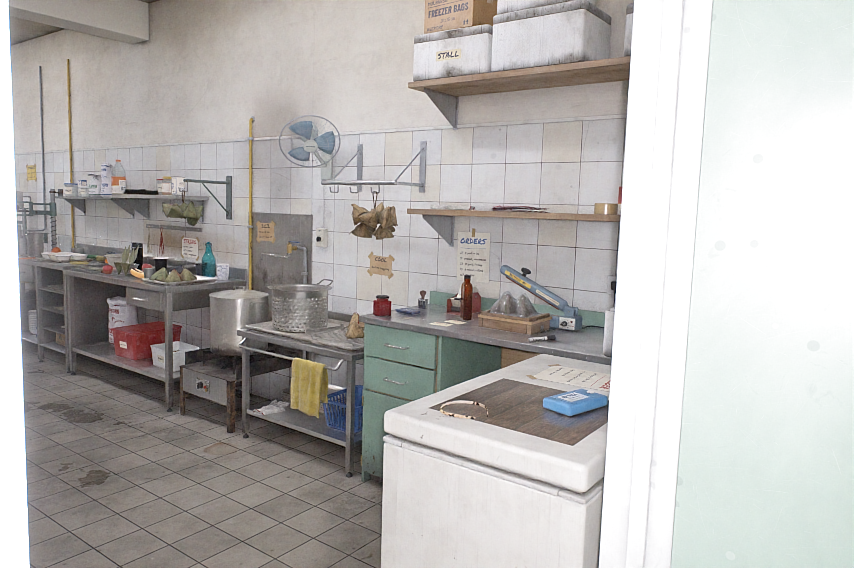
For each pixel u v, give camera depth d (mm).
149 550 2484
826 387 834
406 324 2885
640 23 983
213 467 3277
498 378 1954
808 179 829
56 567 2351
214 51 4546
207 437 3691
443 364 2841
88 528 2635
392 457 1602
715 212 896
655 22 969
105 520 2705
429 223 3249
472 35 2913
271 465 3324
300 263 4149
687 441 939
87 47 5617
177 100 4857
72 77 5816
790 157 839
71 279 4823
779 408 867
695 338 923
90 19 4660
